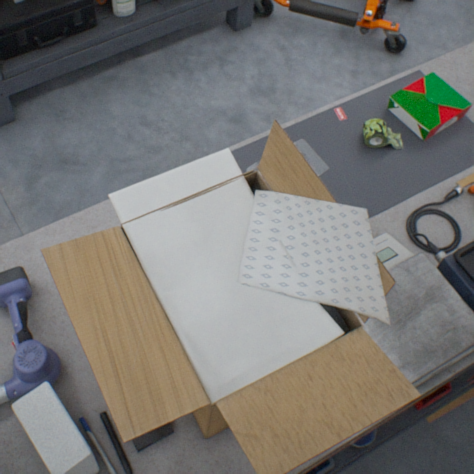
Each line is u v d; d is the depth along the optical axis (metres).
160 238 1.269
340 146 1.684
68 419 1.135
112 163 2.699
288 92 2.957
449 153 1.683
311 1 3.098
